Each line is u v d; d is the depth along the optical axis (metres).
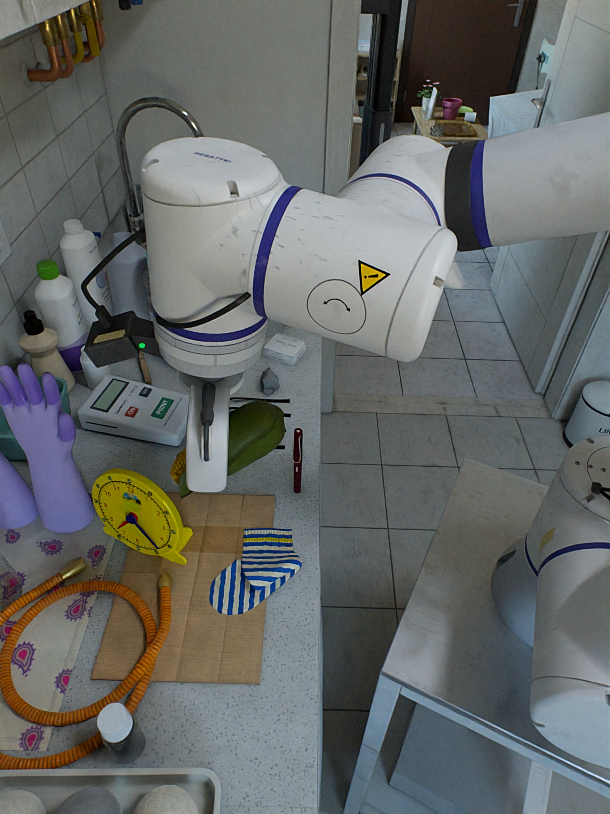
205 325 0.440
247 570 0.791
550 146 0.415
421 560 1.872
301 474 0.954
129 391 1.028
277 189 0.394
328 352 2.177
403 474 2.150
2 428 0.996
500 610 0.841
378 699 0.841
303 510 0.898
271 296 0.397
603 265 2.017
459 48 5.097
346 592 1.779
